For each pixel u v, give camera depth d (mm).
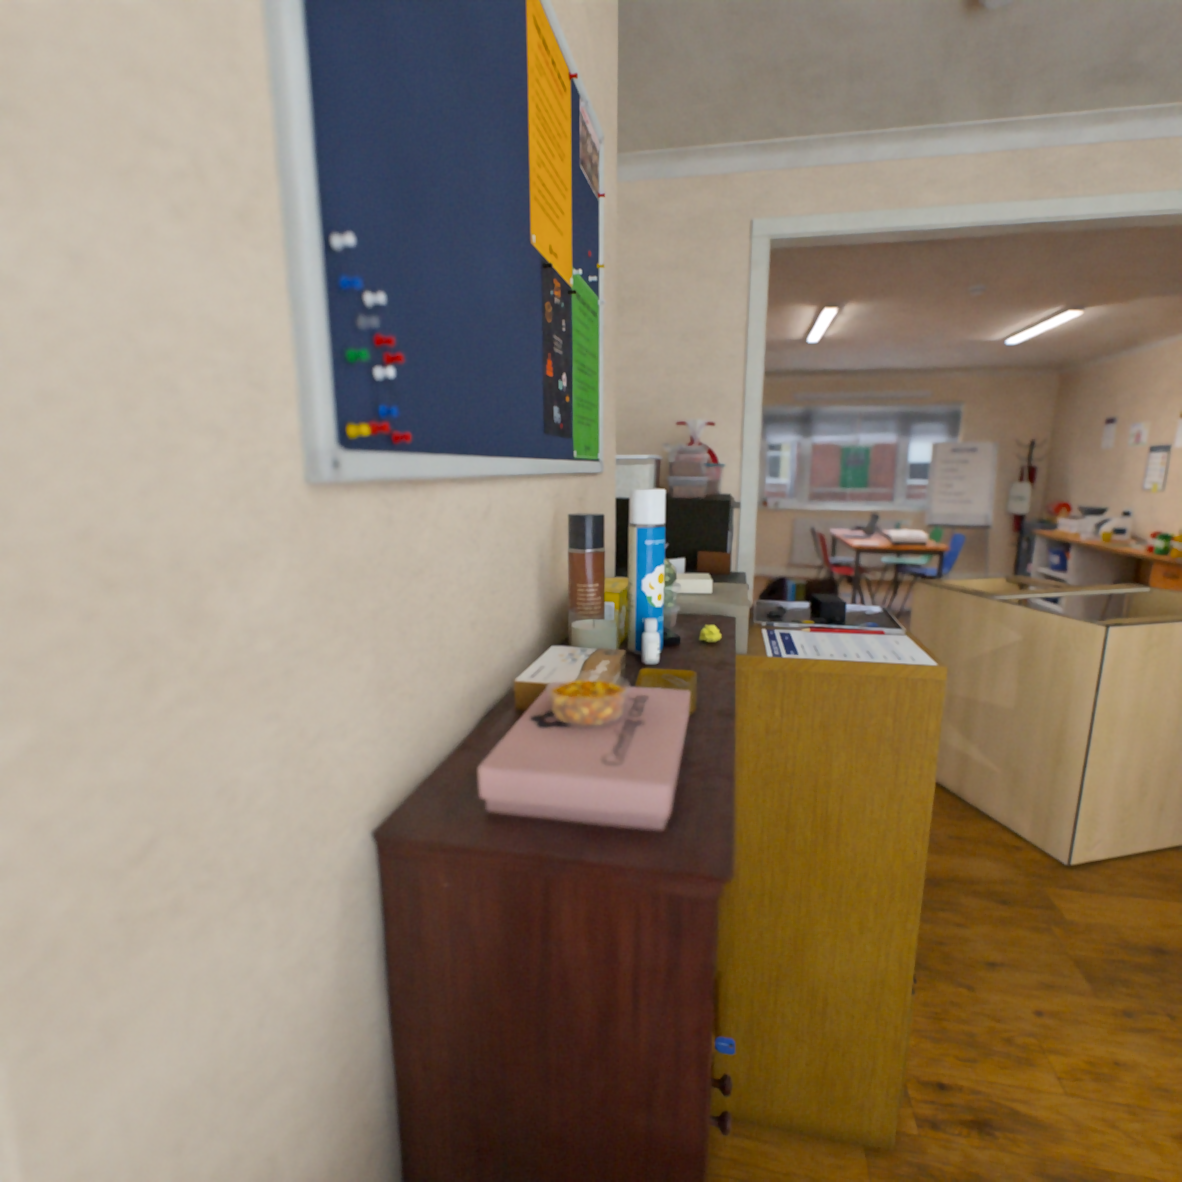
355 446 464
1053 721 2357
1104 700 2213
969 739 2745
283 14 371
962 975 1832
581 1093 502
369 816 521
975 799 2729
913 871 1233
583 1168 516
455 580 664
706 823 500
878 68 1879
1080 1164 1335
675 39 1754
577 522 904
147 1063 325
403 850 490
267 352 387
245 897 388
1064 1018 1689
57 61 264
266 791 402
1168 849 2441
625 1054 487
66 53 267
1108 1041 1622
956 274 3874
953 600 2796
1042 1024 1671
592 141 1119
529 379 840
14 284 251
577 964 479
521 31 759
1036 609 2404
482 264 675
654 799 483
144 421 309
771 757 1243
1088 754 2245
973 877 2270
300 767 433
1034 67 1872
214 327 348
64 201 269
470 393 658
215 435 351
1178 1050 1597
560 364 980
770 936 1318
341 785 481
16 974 263
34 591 263
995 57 1827
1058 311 4779
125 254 296
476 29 636
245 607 378
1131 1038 1631
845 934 1285
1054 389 7575
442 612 637
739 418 2558
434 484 609
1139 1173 1318
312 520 435
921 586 2981
